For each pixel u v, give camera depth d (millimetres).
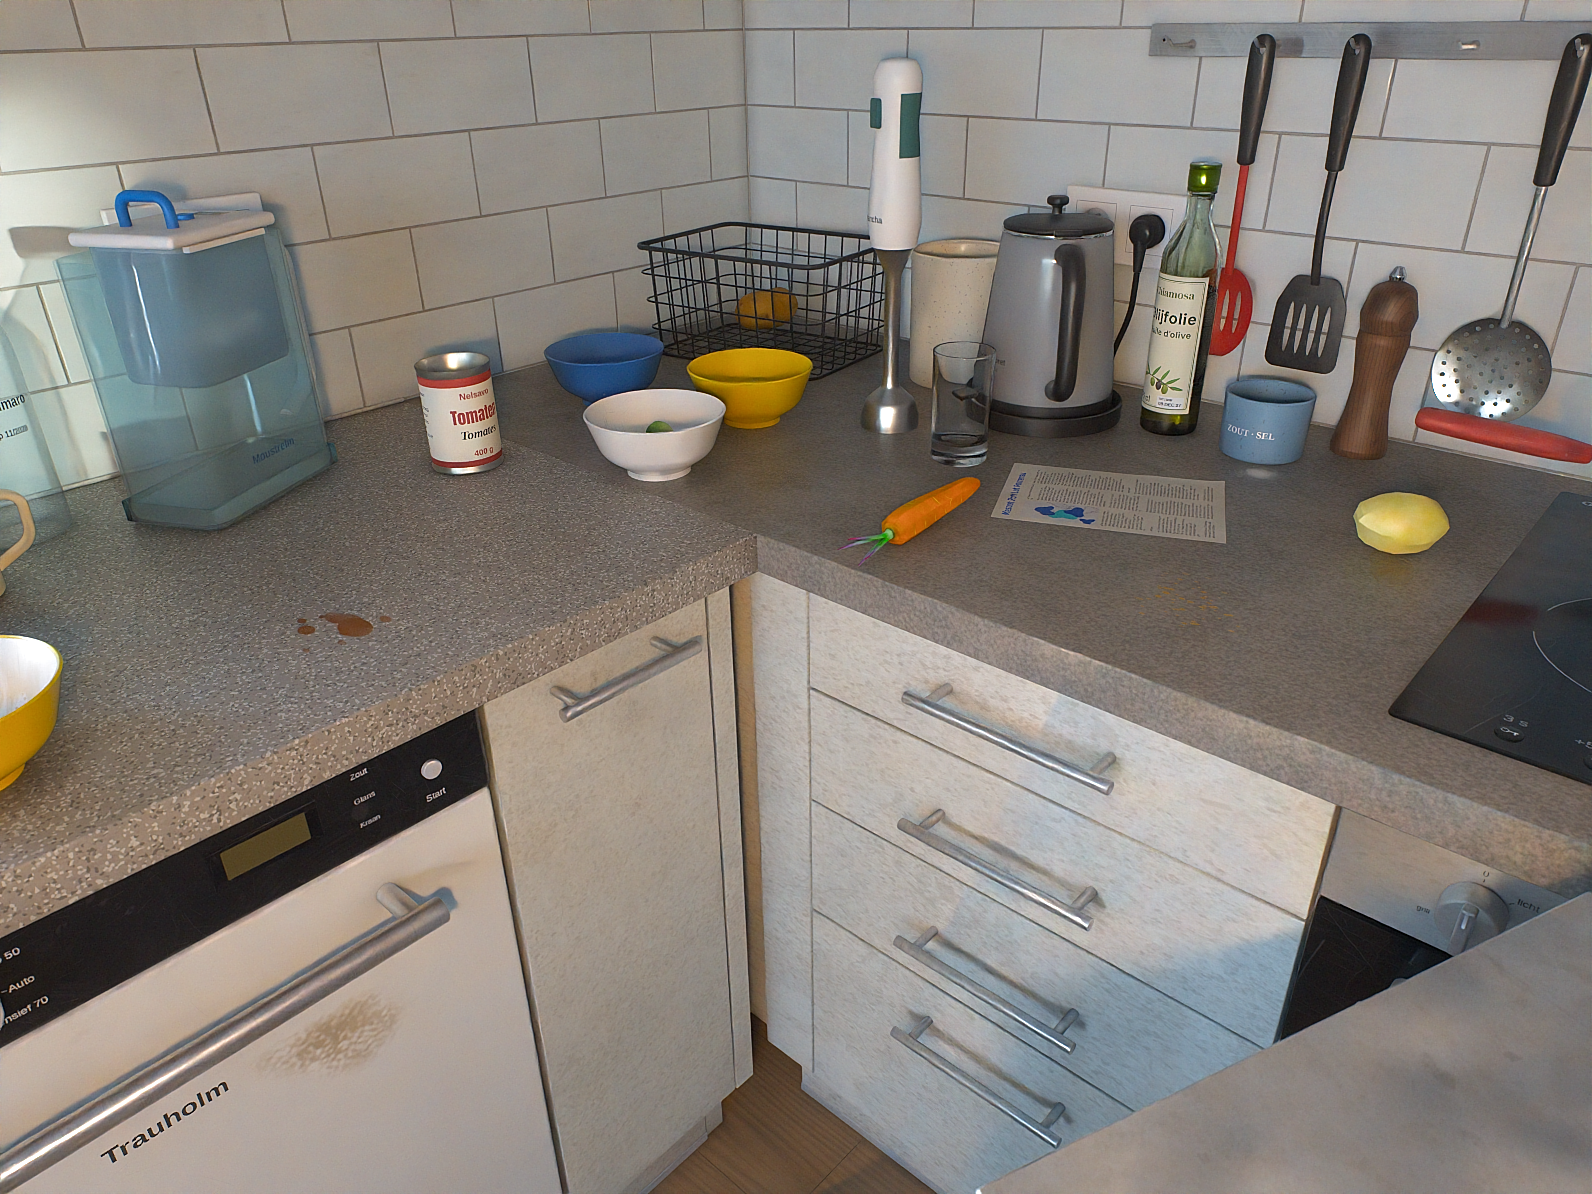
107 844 668
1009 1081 1138
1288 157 1186
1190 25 1201
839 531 1026
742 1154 1473
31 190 1050
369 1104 942
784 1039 1417
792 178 1653
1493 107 1050
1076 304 1122
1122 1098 1033
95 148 1077
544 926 1035
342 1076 910
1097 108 1306
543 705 949
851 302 1661
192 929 766
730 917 1258
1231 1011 909
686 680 1076
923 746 1046
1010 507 1068
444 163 1342
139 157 1106
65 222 1077
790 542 1006
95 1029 741
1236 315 1283
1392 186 1130
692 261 1678
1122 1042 1007
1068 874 978
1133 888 933
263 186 1199
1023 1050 1105
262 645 855
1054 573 943
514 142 1402
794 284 1725
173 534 1043
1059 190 1375
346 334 1317
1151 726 804
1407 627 853
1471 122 1066
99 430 1155
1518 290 1057
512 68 1369
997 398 1256
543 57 1395
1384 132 1118
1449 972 538
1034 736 947
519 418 1328
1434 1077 485
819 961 1298
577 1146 1178
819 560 980
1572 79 967
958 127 1437
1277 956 859
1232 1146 457
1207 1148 457
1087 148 1331
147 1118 790
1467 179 1085
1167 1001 953
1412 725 737
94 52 1053
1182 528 1019
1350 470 1141
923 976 1173
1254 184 1219
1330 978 834
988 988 1108
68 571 976
